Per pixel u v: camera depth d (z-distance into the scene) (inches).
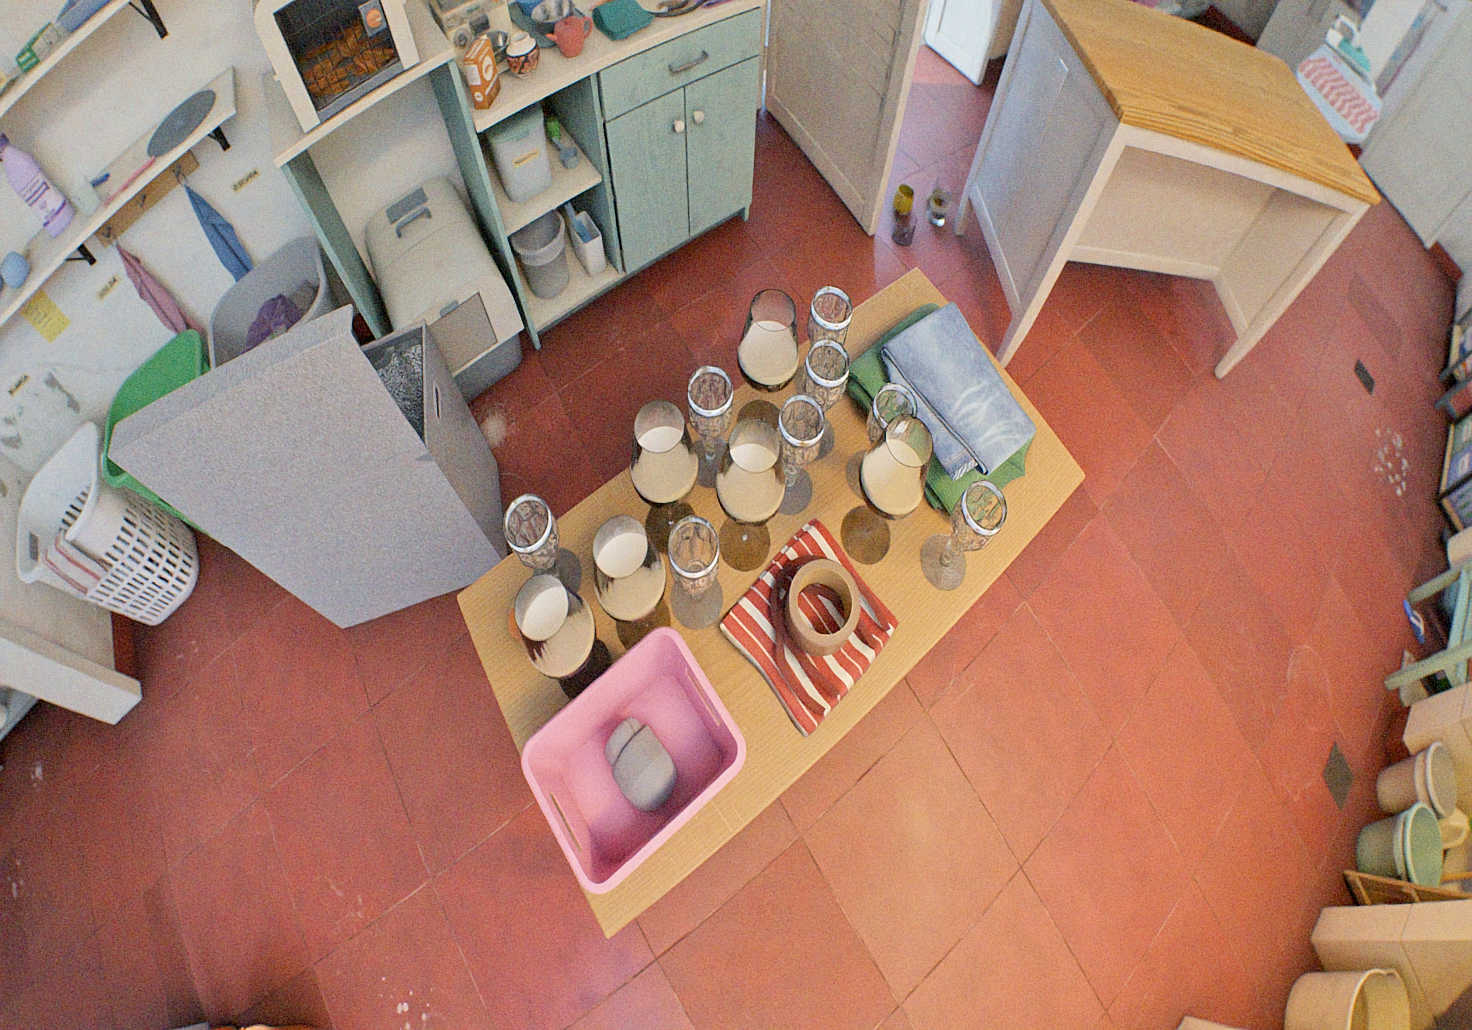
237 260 55.22
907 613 31.86
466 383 70.53
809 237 83.48
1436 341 83.57
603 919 26.36
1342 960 41.14
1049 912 50.72
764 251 82.36
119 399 50.46
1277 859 49.79
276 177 54.63
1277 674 58.13
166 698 58.44
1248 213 62.72
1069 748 56.78
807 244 82.93
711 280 80.28
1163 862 51.41
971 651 61.12
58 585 44.53
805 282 80.13
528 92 50.53
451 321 62.10
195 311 56.65
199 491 37.08
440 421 49.30
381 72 41.20
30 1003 41.60
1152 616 61.84
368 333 77.72
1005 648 61.12
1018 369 74.97
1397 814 47.58
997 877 52.43
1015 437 32.14
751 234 83.67
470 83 47.54
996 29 91.37
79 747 55.12
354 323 74.99
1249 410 73.43
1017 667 60.30
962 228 83.09
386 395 38.24
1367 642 58.68
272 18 32.37
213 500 38.53
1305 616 60.78
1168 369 75.79
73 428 51.38
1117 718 57.65
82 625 51.75
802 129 87.87
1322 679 57.33
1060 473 35.01
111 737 56.04
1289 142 44.51
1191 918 48.79
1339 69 60.85
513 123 57.30
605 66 53.36
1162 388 74.42
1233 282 69.55
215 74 42.93
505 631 31.67
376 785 56.11
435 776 56.69
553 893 52.81
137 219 45.22
